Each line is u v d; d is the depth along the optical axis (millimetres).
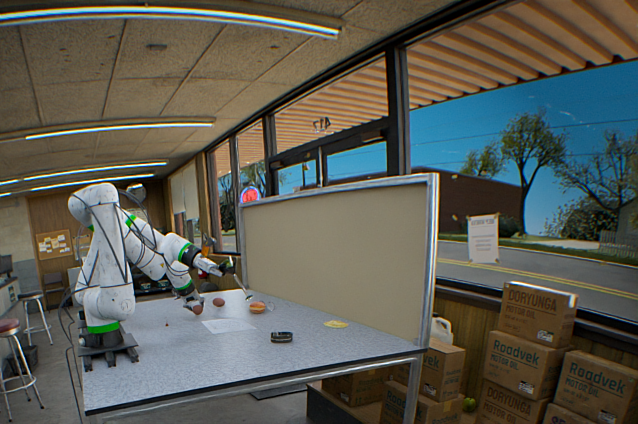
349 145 2719
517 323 1576
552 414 1463
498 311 1876
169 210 8103
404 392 1852
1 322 2937
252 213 2660
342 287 1917
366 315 1793
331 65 2408
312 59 2314
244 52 2207
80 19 1452
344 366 1372
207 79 2687
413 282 1449
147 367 1459
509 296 1580
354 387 2242
